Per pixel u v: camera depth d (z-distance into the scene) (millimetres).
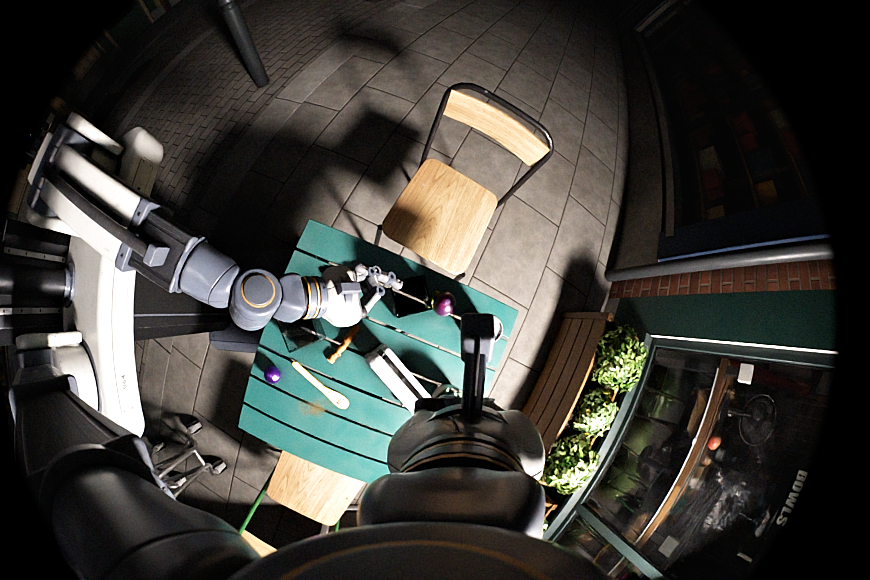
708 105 762
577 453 955
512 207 1420
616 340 978
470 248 920
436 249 904
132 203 150
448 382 646
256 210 1231
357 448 619
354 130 1290
